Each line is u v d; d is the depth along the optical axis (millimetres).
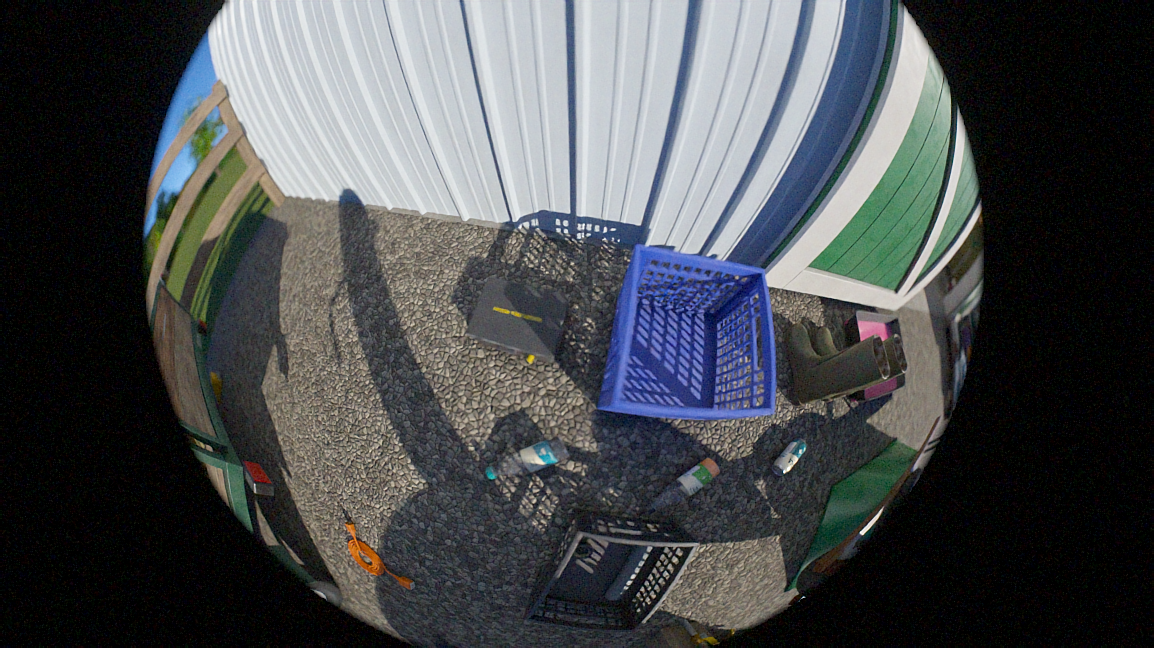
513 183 784
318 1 234
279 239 1017
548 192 780
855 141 279
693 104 449
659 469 482
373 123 638
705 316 715
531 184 767
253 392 458
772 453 436
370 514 339
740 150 495
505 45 432
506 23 386
